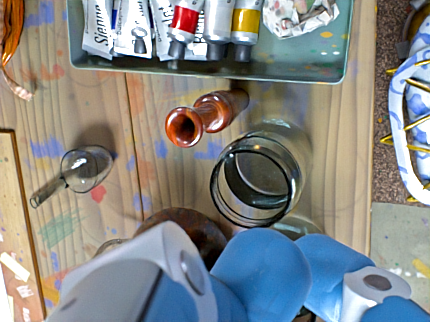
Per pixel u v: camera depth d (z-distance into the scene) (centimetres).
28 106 49.6
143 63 43.1
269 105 40.1
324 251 11.4
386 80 104.8
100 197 49.8
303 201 41.6
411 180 83.4
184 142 28.3
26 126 50.5
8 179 52.6
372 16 35.2
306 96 38.8
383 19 101.3
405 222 112.6
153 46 42.2
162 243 5.8
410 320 8.8
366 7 35.2
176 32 36.7
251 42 37.0
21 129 50.9
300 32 35.2
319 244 11.7
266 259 8.5
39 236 54.8
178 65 41.9
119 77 44.6
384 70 104.3
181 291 5.5
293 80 35.9
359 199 39.8
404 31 90.6
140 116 45.0
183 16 36.4
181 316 5.0
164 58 40.3
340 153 39.2
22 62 48.2
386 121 107.4
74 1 41.9
